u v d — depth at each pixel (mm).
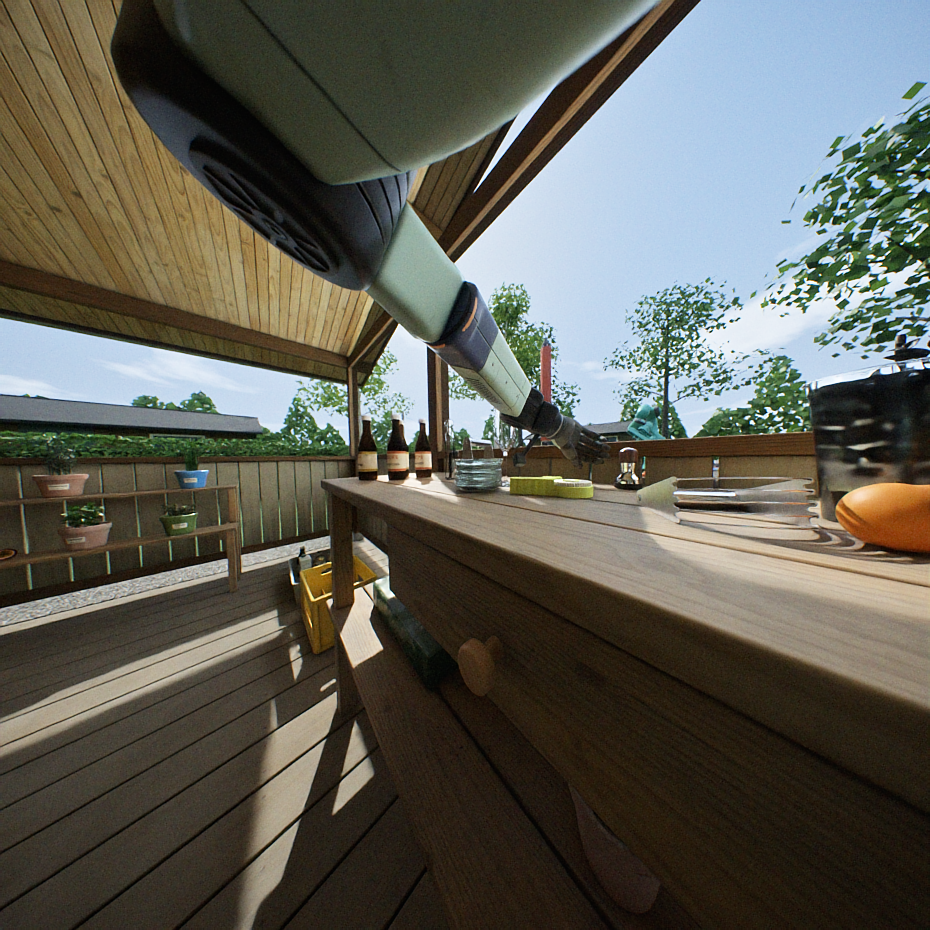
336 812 570
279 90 70
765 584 121
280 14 54
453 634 235
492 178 839
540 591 150
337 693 803
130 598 1478
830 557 152
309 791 607
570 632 141
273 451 5060
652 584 123
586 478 654
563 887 267
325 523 2272
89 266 1303
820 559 150
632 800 119
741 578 127
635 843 119
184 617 1290
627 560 151
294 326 1929
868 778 68
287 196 100
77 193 1049
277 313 1790
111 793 608
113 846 524
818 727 74
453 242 1021
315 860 502
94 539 1195
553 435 462
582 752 138
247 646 1083
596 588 124
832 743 72
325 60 59
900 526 152
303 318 1876
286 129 80
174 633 1172
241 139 84
